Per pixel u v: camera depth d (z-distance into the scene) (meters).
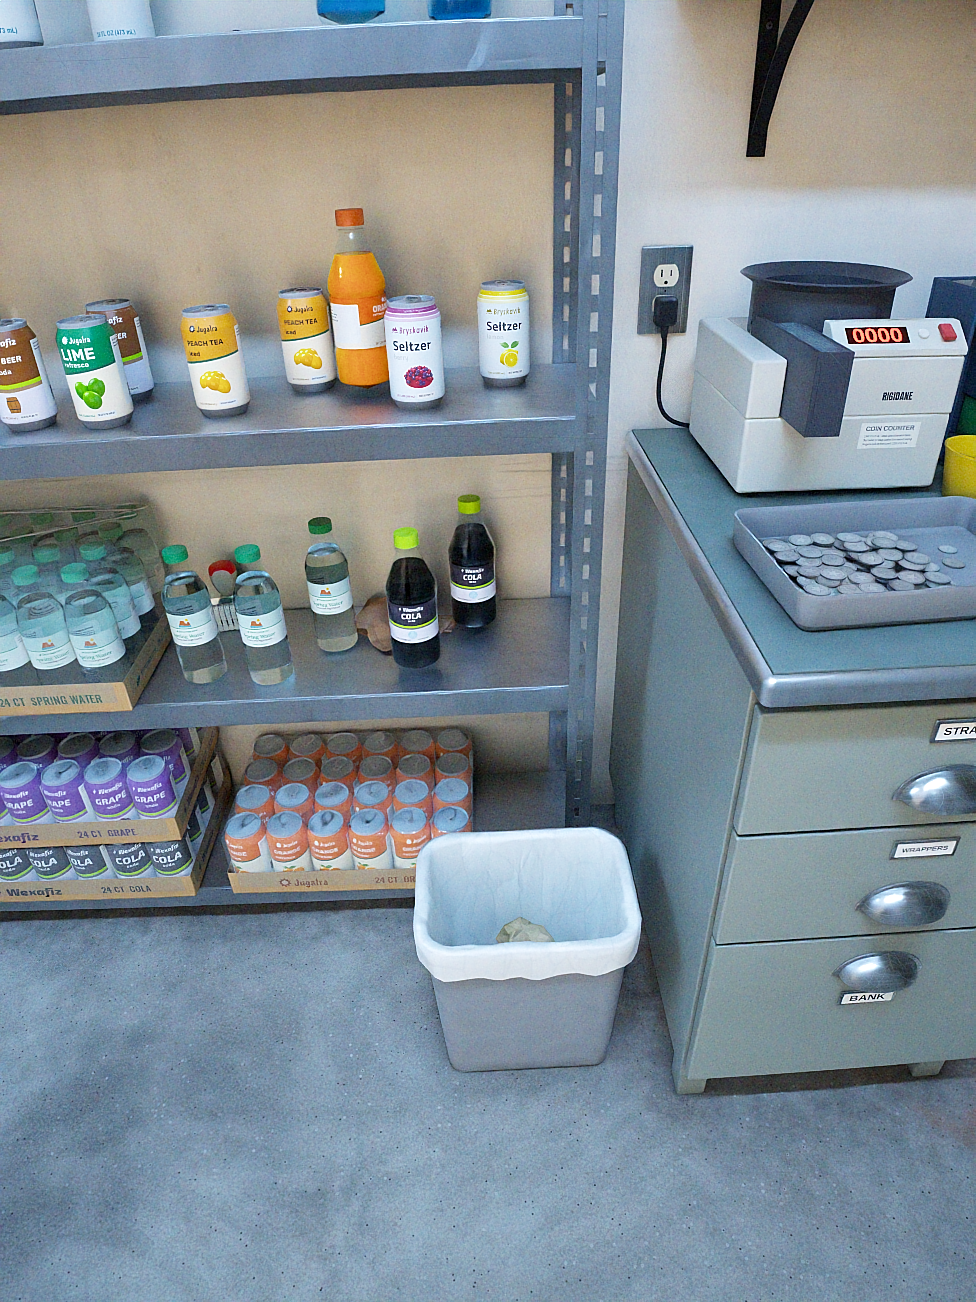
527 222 1.045
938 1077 1.116
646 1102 1.108
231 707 1.131
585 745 1.185
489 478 1.235
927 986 0.930
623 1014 1.223
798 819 0.771
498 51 0.733
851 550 0.794
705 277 1.088
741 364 0.903
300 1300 0.920
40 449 0.923
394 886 1.312
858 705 0.706
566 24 0.723
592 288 1.092
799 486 0.944
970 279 1.004
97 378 0.919
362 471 1.222
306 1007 1.250
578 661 1.105
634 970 1.288
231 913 1.409
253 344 1.117
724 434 0.979
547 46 0.732
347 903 1.421
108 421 0.947
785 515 0.840
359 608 1.334
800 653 0.678
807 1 0.826
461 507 1.153
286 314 0.997
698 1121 1.083
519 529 1.282
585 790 1.233
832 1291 0.906
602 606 1.363
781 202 1.039
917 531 0.858
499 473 1.231
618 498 1.259
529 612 1.304
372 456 0.942
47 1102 1.127
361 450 0.938
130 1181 1.036
